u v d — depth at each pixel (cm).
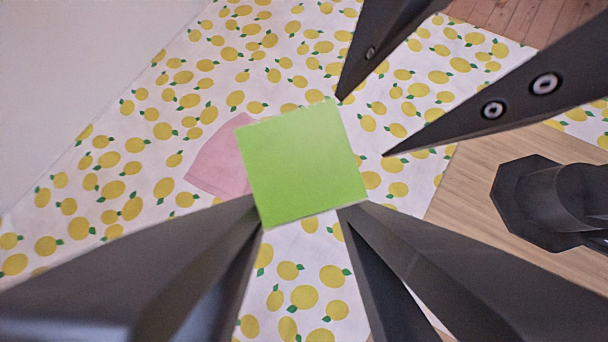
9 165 45.1
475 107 6.3
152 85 56.7
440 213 43.7
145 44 55.8
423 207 45.5
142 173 49.8
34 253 45.5
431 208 44.1
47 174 50.5
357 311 40.5
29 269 44.6
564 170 37.1
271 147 6.7
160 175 49.5
